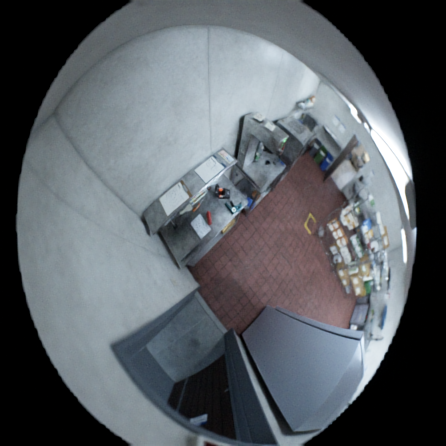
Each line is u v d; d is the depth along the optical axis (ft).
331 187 9.638
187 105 2.305
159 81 1.402
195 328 6.104
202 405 2.086
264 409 0.866
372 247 2.534
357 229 7.491
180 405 2.260
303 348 1.971
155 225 3.576
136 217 3.351
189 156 3.703
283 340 3.000
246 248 7.650
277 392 1.268
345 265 5.617
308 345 1.896
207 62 1.591
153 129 2.168
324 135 8.260
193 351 5.570
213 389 2.918
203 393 2.849
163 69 1.237
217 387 2.956
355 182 6.777
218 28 0.827
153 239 3.965
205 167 4.227
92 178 1.408
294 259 7.380
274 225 8.126
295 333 2.786
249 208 7.235
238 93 2.885
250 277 7.103
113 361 0.376
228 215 5.172
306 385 0.844
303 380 1.046
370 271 2.872
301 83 3.831
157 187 3.555
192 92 2.093
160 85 1.488
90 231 0.994
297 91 4.390
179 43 0.906
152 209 3.741
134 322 1.002
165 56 1.018
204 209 5.242
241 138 4.501
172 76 1.483
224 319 6.323
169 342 5.672
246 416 0.801
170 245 4.762
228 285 6.970
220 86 2.365
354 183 6.981
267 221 8.211
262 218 8.272
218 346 5.736
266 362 2.671
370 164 3.692
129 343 0.678
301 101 5.357
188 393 3.107
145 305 1.455
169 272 3.562
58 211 0.415
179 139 2.944
